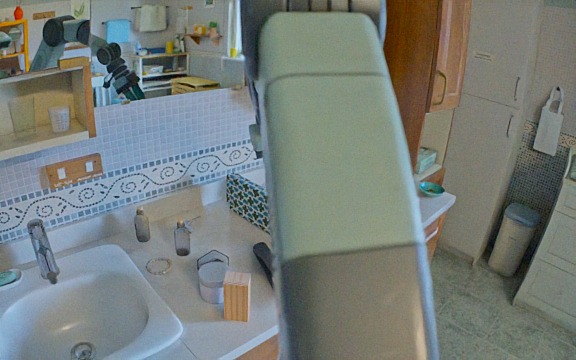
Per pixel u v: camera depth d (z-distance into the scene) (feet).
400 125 0.608
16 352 1.896
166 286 2.573
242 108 3.734
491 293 6.421
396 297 0.500
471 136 6.715
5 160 2.283
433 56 4.076
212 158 3.700
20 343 2.005
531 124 6.617
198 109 3.380
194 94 3.290
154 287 2.549
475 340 5.283
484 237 7.001
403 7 4.152
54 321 2.337
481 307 6.063
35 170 2.495
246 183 3.338
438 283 6.838
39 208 2.610
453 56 4.383
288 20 0.648
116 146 2.941
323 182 0.553
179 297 2.477
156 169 3.296
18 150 1.963
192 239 3.171
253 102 1.835
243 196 3.391
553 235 5.077
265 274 2.783
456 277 6.994
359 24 0.655
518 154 7.044
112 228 3.108
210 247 3.077
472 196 6.992
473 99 6.472
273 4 0.655
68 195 2.769
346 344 0.476
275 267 0.599
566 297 4.976
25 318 2.141
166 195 3.426
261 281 2.702
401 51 4.380
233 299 2.225
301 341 0.483
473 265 7.320
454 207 7.393
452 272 7.162
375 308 0.494
